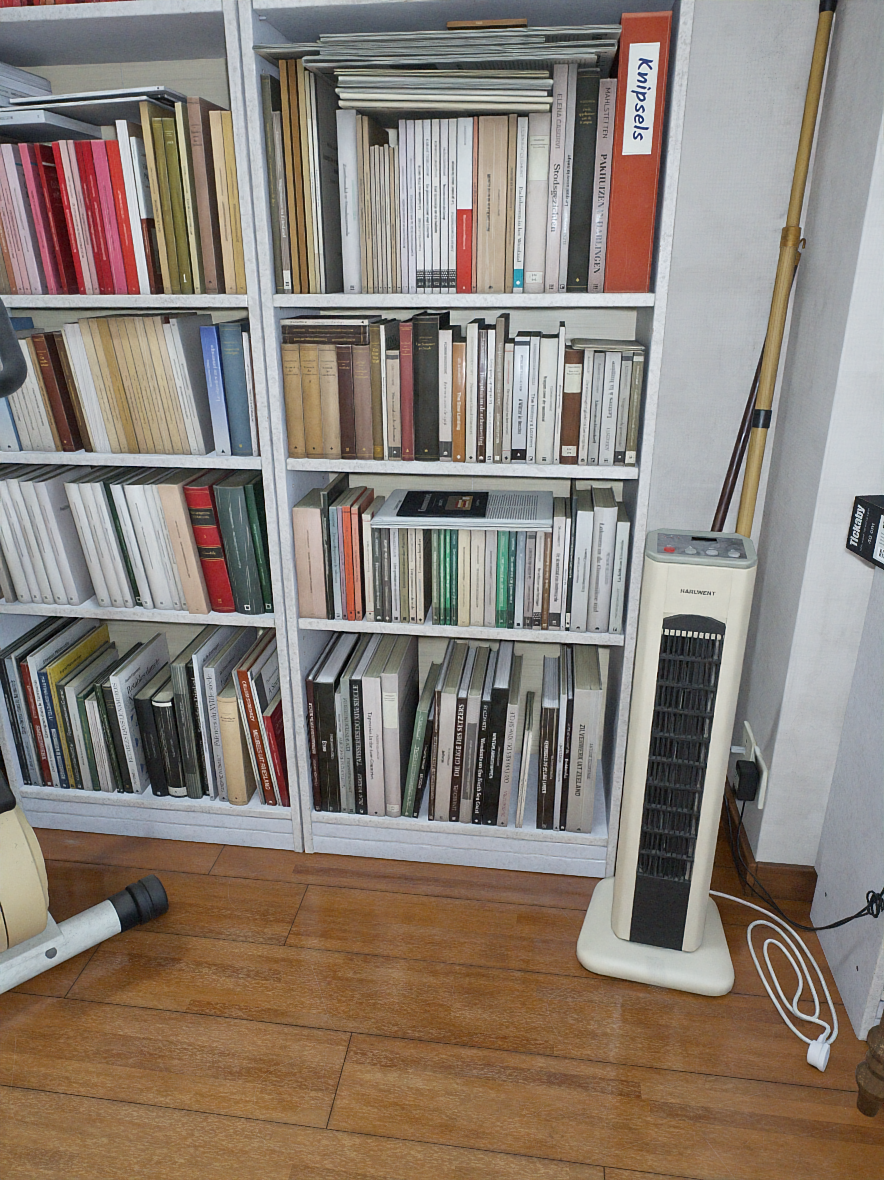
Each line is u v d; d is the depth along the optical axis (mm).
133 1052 1235
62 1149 1100
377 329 1268
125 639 1845
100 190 1250
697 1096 1163
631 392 1249
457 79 1105
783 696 1387
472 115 1177
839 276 1205
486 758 1524
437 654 1749
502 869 1602
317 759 1575
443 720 1505
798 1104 1150
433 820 1589
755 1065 1207
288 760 1572
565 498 1455
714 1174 1063
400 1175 1065
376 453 1340
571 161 1148
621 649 1445
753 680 1583
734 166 1372
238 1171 1071
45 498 1459
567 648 1702
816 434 1276
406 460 1336
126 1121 1135
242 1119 1136
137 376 1358
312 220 1227
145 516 1445
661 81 1101
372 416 1321
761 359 1440
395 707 1512
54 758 1675
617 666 1505
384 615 1443
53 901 1530
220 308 1546
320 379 1311
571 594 1382
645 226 1167
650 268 1186
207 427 1403
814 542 1283
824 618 1325
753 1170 1067
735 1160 1079
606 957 1353
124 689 1604
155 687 1635
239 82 1158
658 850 1412
